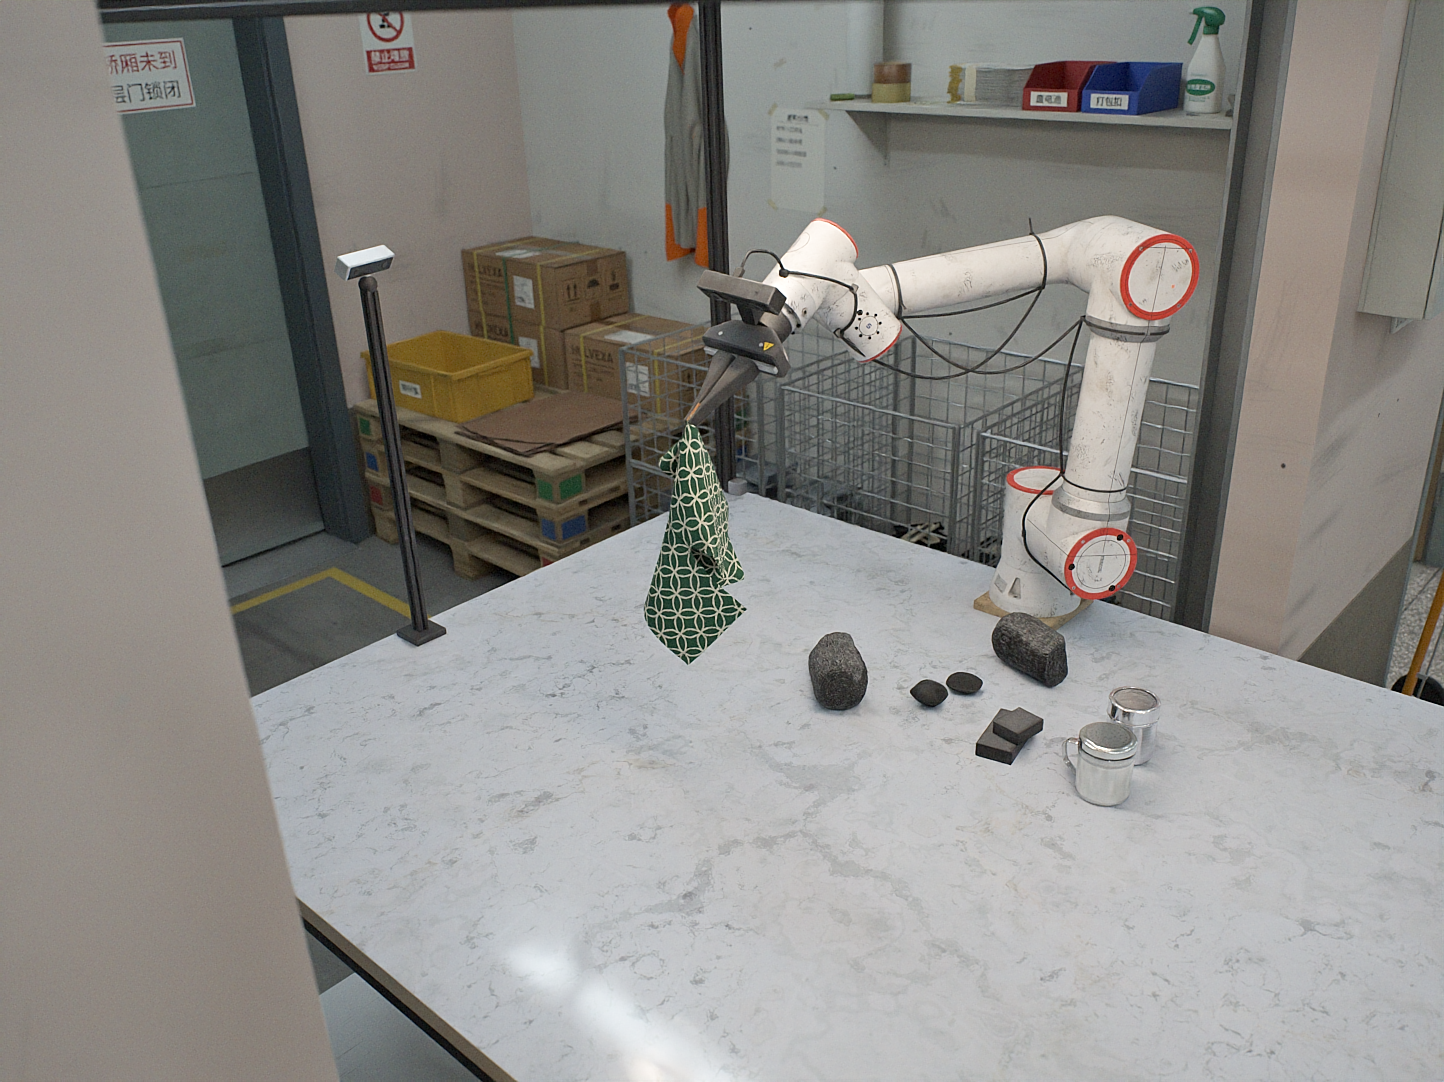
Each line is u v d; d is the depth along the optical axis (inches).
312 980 33.20
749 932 54.48
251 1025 32.07
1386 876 56.07
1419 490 117.58
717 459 100.68
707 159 90.72
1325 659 106.47
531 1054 48.63
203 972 30.56
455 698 73.46
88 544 25.73
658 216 166.23
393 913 56.42
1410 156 81.90
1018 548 77.96
